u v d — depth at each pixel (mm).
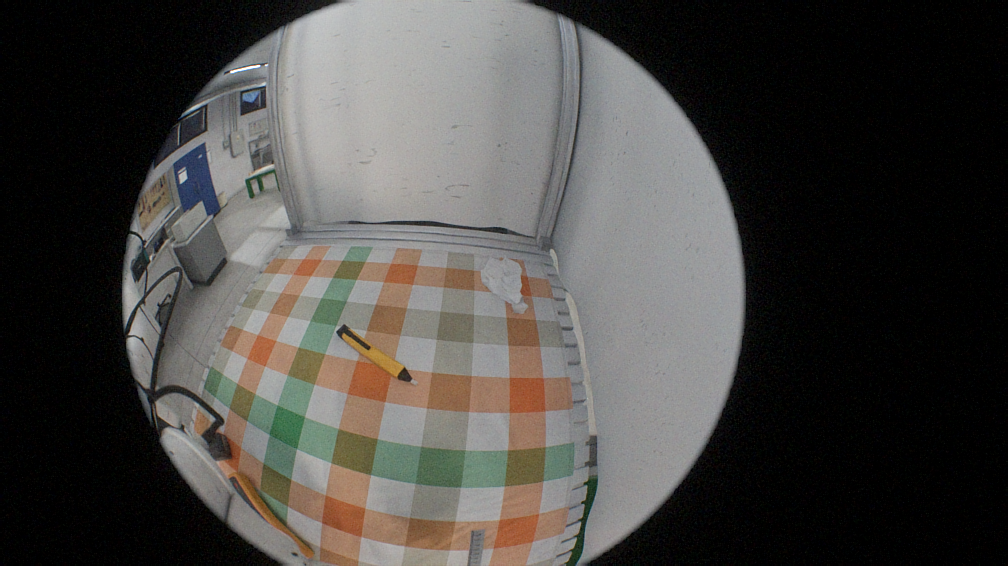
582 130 304
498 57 245
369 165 484
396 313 400
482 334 373
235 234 2166
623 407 198
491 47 224
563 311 406
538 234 543
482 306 413
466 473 225
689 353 103
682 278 126
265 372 303
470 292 435
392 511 182
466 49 241
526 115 354
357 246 532
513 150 433
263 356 324
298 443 233
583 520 226
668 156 103
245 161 3580
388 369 311
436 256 505
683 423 75
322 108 361
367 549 126
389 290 436
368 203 564
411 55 266
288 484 181
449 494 203
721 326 56
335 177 519
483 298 425
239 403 252
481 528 161
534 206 512
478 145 429
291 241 564
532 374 321
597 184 292
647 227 188
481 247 532
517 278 445
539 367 329
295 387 295
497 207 555
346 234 571
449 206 563
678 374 114
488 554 122
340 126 409
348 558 104
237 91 1714
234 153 2965
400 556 123
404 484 213
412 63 285
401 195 555
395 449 248
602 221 305
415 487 210
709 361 66
